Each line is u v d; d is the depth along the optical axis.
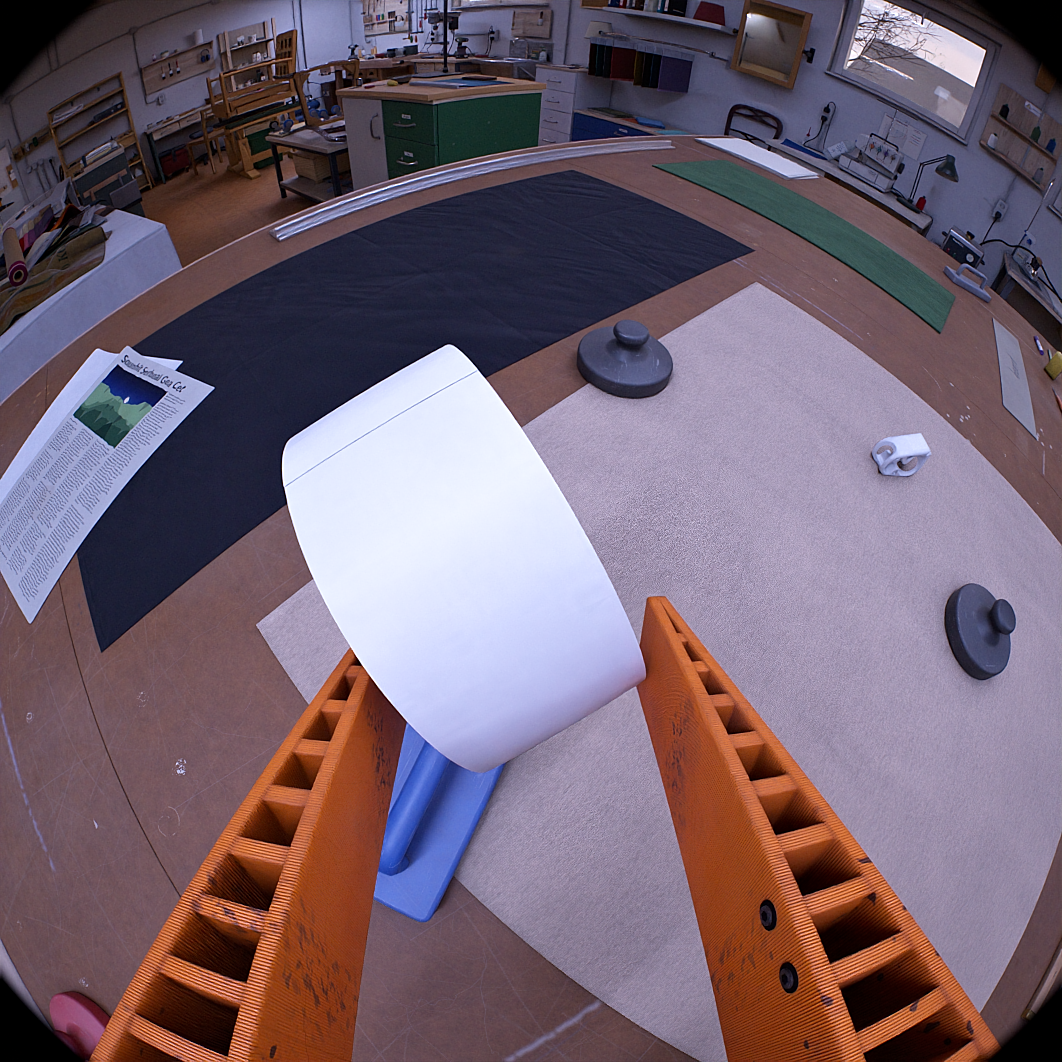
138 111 2.775
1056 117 0.657
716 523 0.350
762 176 0.911
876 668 0.295
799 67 1.738
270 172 3.208
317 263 0.524
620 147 0.867
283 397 0.394
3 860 0.147
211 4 2.194
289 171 3.165
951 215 1.717
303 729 0.056
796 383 0.449
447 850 0.213
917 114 1.404
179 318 0.467
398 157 1.730
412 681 0.063
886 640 0.306
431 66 3.096
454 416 0.067
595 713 0.275
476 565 0.062
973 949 0.163
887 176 1.729
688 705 0.067
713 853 0.052
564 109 2.807
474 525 0.063
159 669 0.263
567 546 0.064
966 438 0.450
